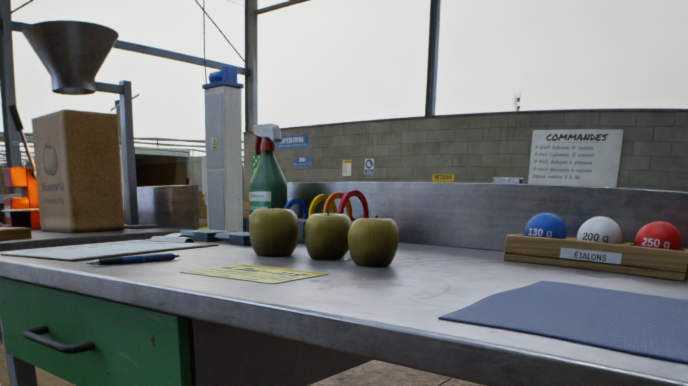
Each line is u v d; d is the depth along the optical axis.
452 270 0.705
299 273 0.637
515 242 0.834
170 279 0.588
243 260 0.774
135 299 0.588
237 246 1.003
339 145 9.848
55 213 1.484
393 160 9.232
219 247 0.980
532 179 7.821
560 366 0.315
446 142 8.539
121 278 0.600
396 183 1.132
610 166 7.082
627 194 0.857
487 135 8.086
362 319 0.403
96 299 0.668
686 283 0.681
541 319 0.413
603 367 0.299
